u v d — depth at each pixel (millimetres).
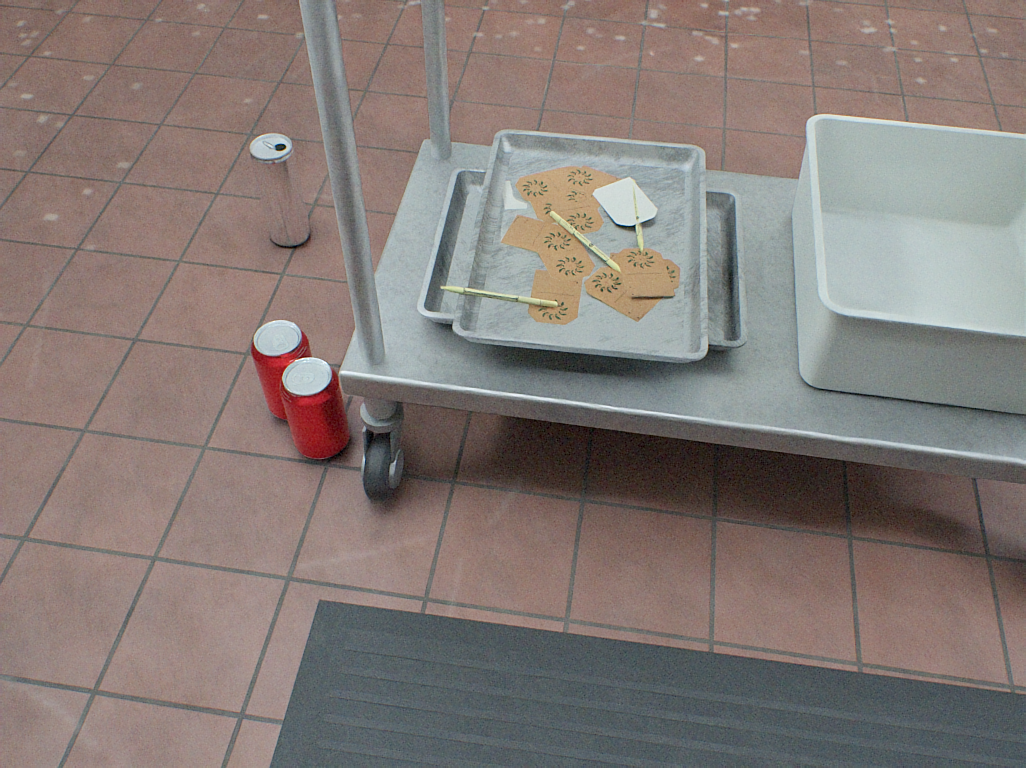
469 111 1553
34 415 1139
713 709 918
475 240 979
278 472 1093
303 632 968
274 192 1253
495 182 1060
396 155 1475
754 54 1678
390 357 941
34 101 1551
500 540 1040
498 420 1146
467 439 1127
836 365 887
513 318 938
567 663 945
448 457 1110
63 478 1082
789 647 966
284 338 1065
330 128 719
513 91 1592
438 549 1032
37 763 880
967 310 991
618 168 1094
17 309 1251
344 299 1273
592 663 946
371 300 869
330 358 1205
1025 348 828
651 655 955
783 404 911
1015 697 935
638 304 953
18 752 887
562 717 910
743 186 1123
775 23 1747
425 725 903
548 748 891
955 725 912
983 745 900
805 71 1646
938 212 1072
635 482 1092
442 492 1079
